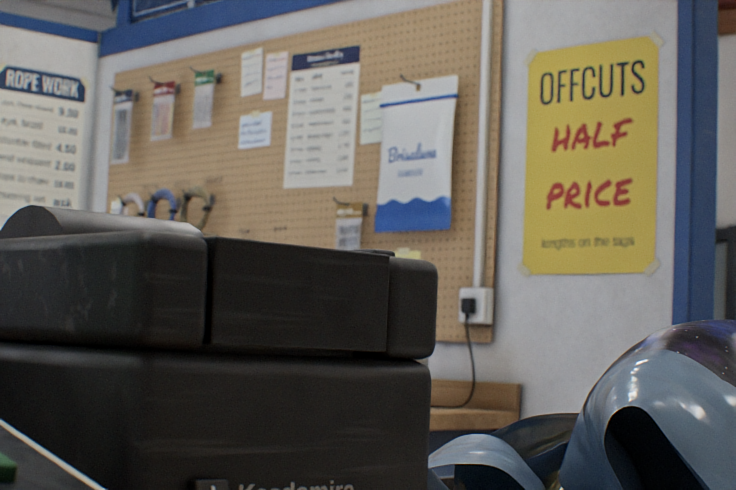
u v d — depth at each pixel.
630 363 0.717
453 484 0.904
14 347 0.520
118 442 0.459
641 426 0.775
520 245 3.465
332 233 3.943
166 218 4.537
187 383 0.468
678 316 3.096
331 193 3.960
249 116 4.260
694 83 3.111
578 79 3.366
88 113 4.933
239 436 0.483
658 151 3.183
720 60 6.130
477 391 3.487
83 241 0.485
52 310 0.496
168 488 0.461
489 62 3.551
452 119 3.566
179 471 0.465
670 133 3.162
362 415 0.524
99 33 4.969
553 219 3.392
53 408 0.491
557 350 3.353
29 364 0.505
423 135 3.621
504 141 3.530
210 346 0.496
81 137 4.909
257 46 4.261
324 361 0.516
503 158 3.528
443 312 3.609
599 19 3.336
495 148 3.523
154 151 4.619
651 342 0.741
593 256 3.293
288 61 4.146
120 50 4.845
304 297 0.505
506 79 3.540
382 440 0.531
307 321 0.506
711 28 3.167
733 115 6.062
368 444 0.526
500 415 3.355
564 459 0.797
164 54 4.660
